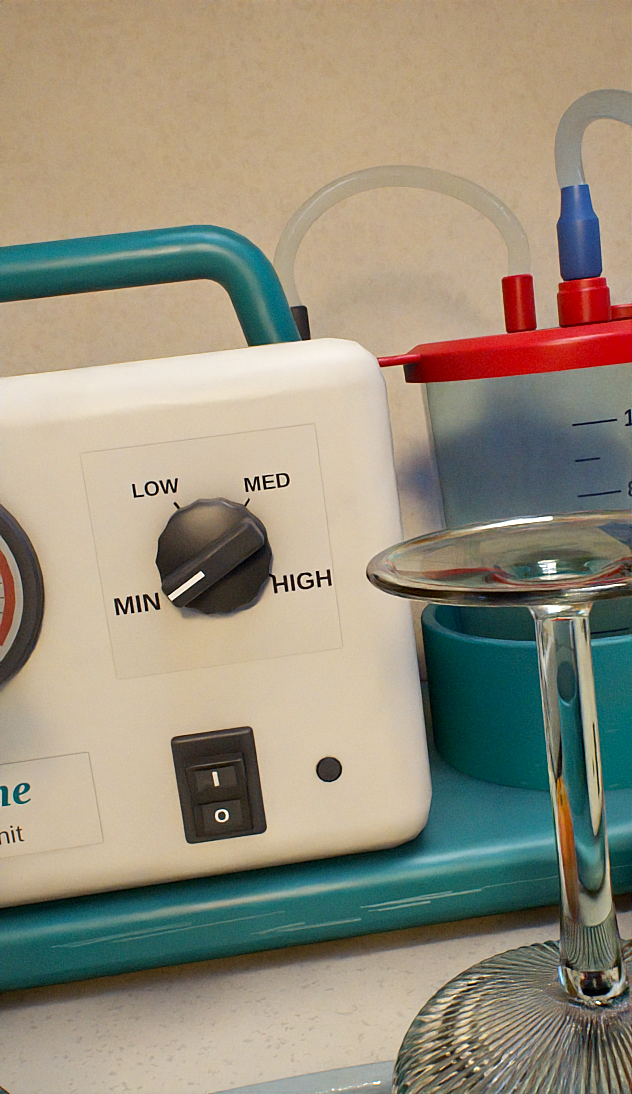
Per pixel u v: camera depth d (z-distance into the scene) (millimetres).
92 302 594
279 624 330
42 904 349
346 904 347
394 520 335
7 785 331
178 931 343
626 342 360
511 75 600
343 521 327
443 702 418
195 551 315
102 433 316
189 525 313
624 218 620
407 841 354
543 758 386
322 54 587
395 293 612
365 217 604
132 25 574
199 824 333
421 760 348
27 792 331
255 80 586
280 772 338
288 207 598
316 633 331
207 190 592
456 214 609
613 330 360
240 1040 315
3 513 313
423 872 348
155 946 343
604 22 601
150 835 337
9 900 341
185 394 318
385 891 347
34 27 569
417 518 634
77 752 331
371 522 329
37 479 317
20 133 577
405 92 595
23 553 314
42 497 318
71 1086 304
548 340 360
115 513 320
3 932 340
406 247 609
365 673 335
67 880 339
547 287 621
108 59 576
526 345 362
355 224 604
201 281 599
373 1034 310
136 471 319
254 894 345
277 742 336
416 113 598
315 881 347
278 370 320
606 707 376
